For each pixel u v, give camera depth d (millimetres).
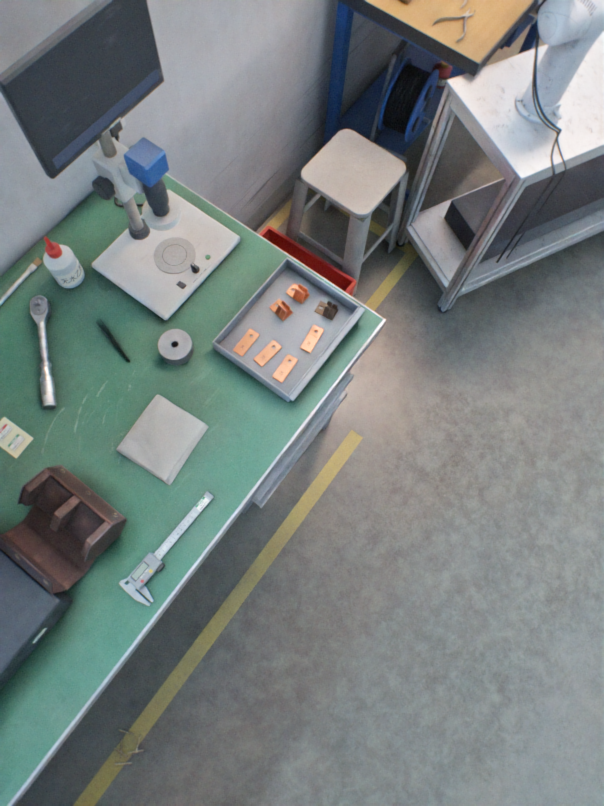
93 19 776
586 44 1279
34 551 1006
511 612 1784
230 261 1244
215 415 1126
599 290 2192
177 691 1671
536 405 2021
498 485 1919
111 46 829
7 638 902
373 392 2012
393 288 2155
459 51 1487
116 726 1634
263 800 1588
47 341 1164
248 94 1596
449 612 1777
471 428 1982
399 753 1641
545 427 1995
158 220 1060
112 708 1649
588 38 1269
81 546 1016
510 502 1901
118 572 1020
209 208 1288
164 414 1112
